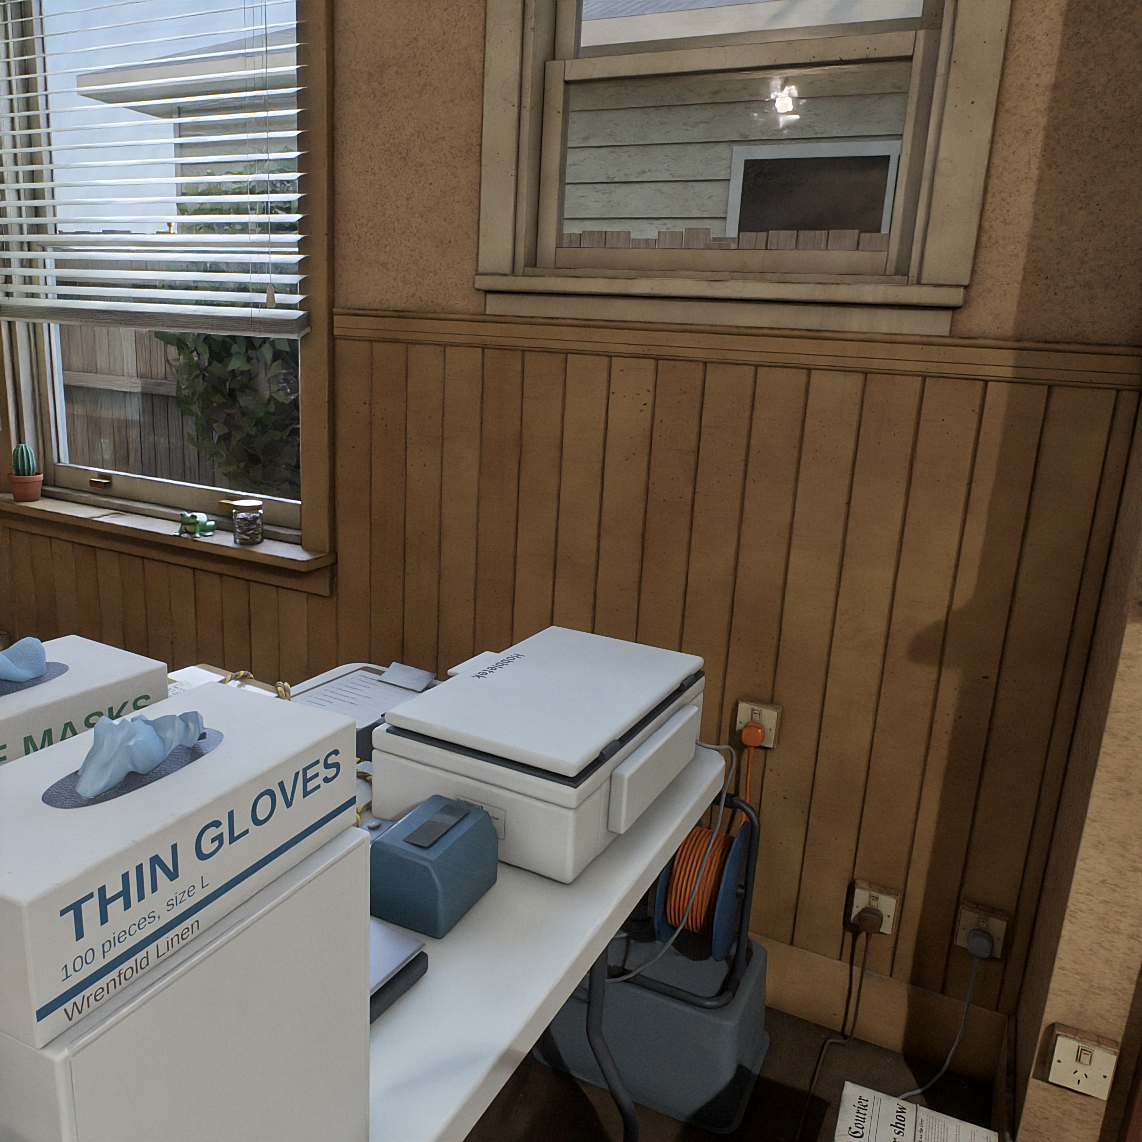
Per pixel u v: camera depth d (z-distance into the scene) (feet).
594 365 5.987
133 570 8.378
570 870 3.303
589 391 6.038
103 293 7.593
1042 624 5.094
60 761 1.669
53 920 1.311
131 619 8.520
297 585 7.434
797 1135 5.215
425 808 3.239
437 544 6.814
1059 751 5.179
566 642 4.509
